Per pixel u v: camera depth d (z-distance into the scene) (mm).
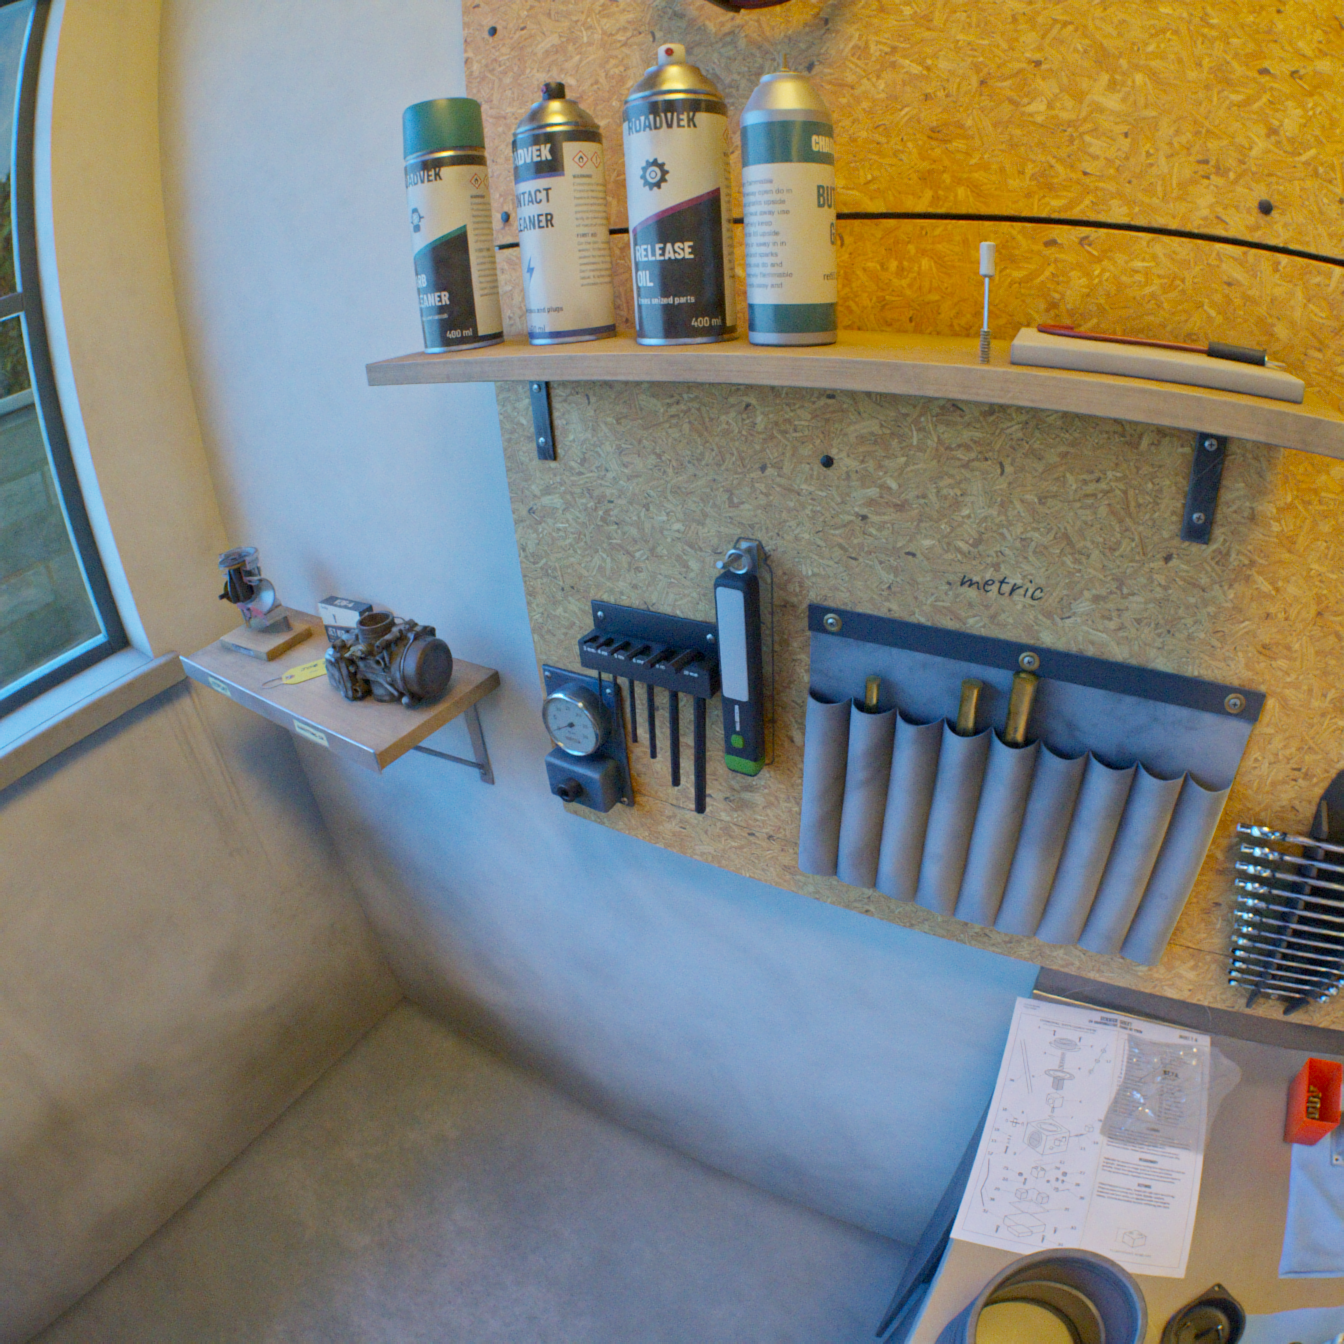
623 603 721
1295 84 283
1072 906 576
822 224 382
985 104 391
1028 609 531
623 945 1067
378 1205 1220
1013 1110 583
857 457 546
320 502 966
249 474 1038
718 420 588
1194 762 506
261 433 976
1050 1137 551
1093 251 403
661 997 1087
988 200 420
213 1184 1189
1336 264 336
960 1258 468
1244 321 373
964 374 344
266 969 1348
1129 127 355
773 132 355
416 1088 1491
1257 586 436
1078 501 479
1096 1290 359
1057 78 361
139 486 996
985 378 340
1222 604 454
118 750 1030
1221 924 548
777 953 902
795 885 777
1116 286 406
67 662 1018
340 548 986
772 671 669
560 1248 1170
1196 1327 347
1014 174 404
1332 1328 269
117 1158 989
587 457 666
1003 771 565
